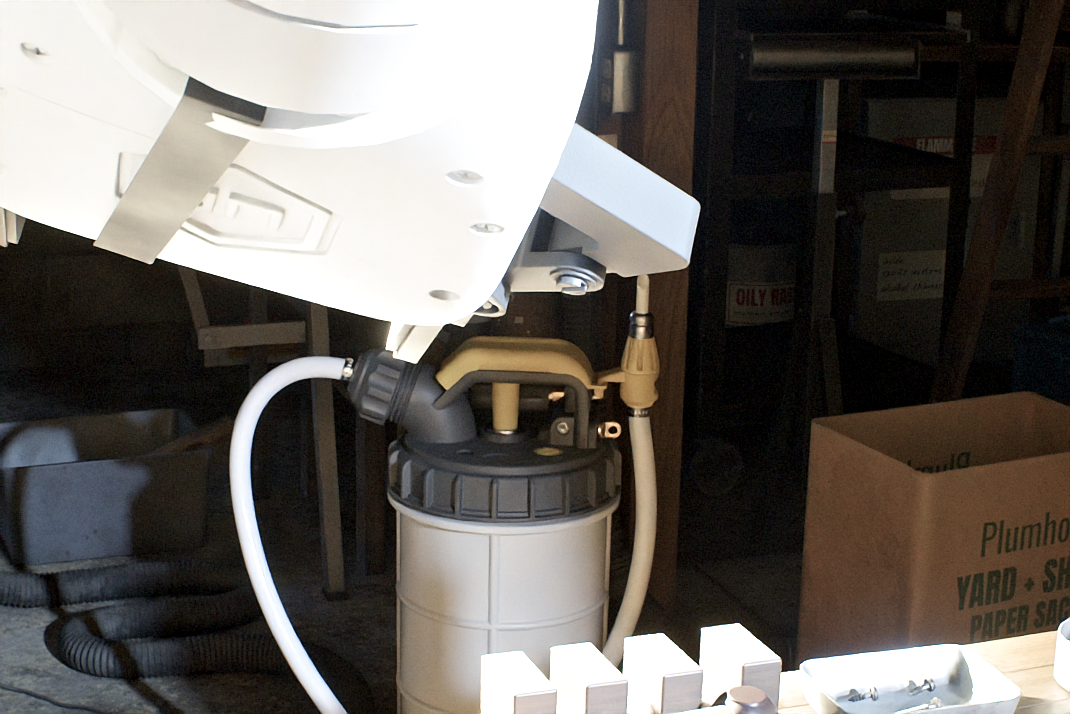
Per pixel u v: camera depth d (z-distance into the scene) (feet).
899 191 16.104
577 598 7.641
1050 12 10.650
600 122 10.383
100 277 16.334
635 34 10.166
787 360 11.623
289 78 0.818
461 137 0.942
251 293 12.818
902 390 14.021
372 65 0.805
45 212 1.154
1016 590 8.897
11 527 11.761
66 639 10.350
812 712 3.318
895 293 16.329
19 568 11.822
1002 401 9.776
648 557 7.733
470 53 0.828
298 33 0.774
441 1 0.756
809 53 10.841
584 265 1.243
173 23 0.804
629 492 10.674
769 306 16.079
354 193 1.016
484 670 3.157
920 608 8.648
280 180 1.017
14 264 16.053
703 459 13.401
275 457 14.131
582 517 7.512
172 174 0.985
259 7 0.764
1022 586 8.908
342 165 0.984
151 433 12.896
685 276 10.449
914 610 8.649
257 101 0.846
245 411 7.749
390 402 7.617
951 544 8.650
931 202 16.236
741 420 13.433
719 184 12.877
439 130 0.937
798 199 17.076
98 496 11.900
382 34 0.775
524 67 0.933
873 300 16.271
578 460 7.512
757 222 17.862
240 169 1.014
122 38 0.871
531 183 0.995
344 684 9.842
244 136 0.888
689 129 10.247
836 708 3.183
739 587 11.854
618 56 10.072
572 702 3.129
